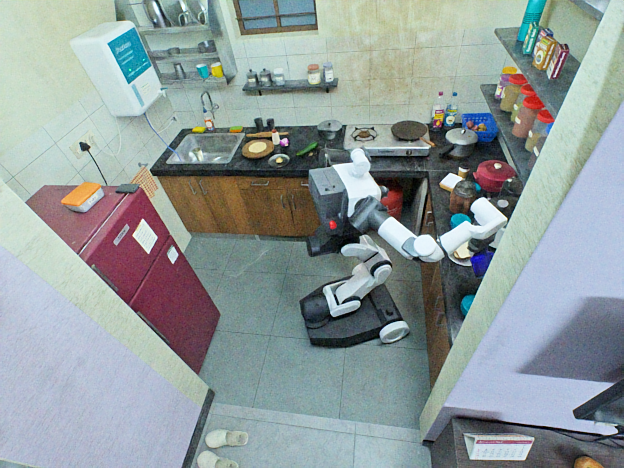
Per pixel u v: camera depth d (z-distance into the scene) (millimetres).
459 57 2217
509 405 1230
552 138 570
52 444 1064
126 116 2293
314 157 2421
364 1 2061
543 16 1759
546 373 992
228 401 2111
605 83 442
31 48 1655
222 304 2620
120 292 1492
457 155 2217
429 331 2071
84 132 1968
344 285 2203
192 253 3033
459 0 1989
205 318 2272
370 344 2275
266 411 2048
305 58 2365
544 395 1114
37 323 1001
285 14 2248
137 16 2315
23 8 1612
